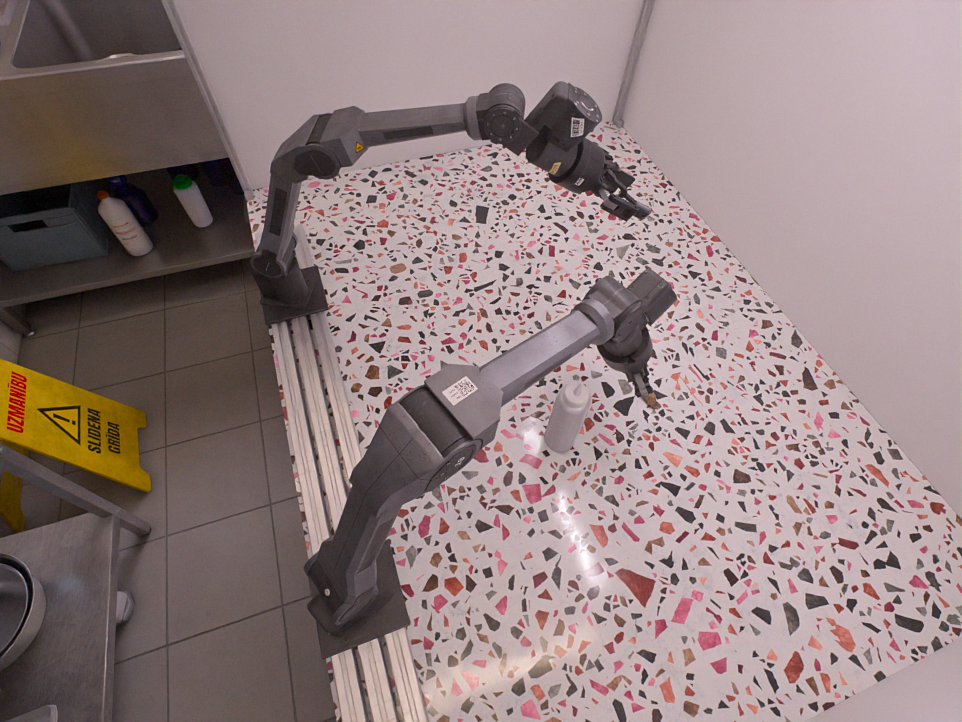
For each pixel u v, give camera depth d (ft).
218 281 6.785
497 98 2.200
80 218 5.660
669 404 3.277
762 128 3.478
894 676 2.449
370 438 3.072
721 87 3.711
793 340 3.600
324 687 4.353
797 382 3.406
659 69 4.269
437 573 2.667
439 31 3.777
